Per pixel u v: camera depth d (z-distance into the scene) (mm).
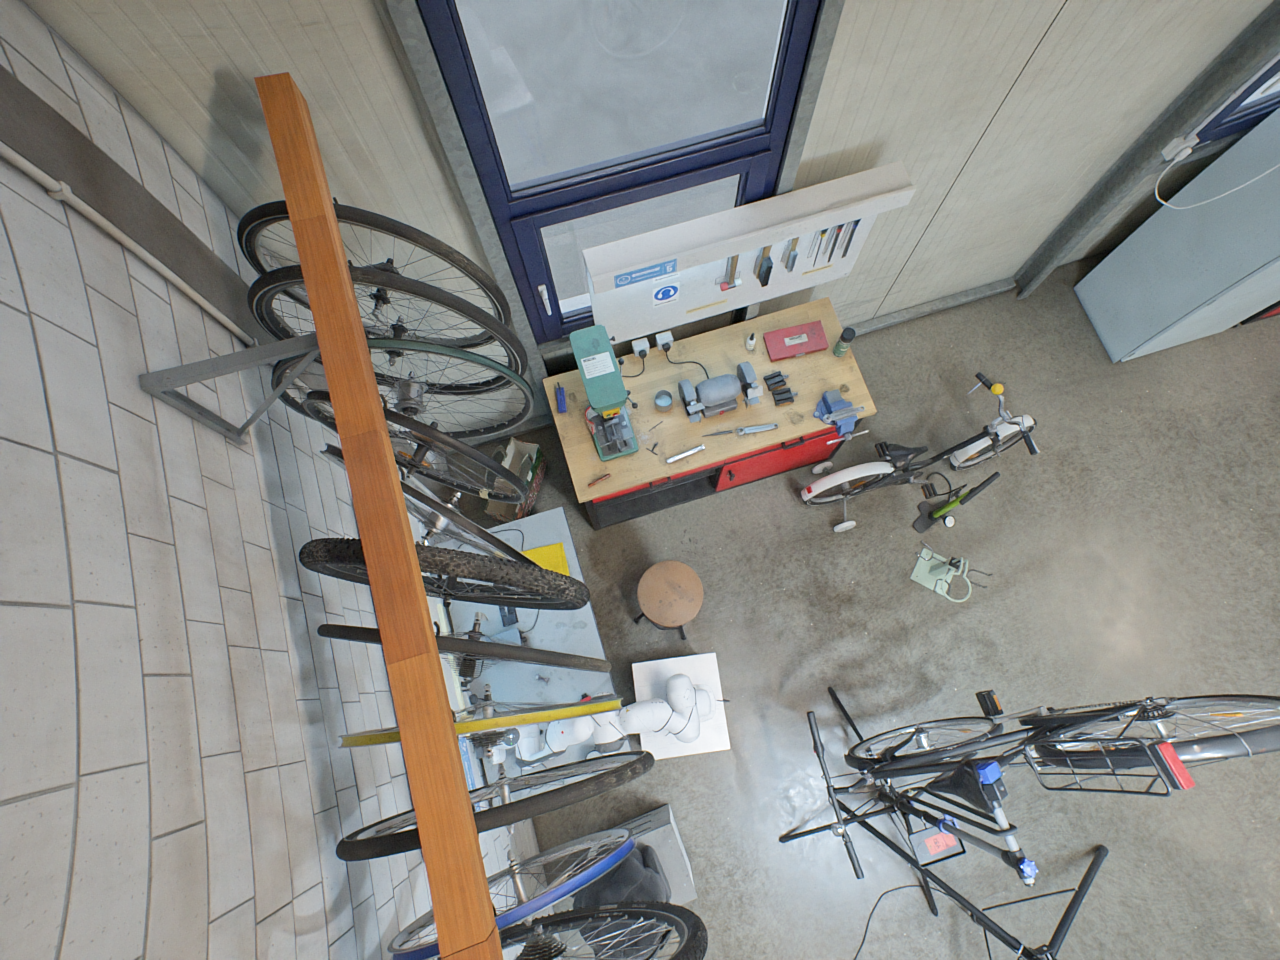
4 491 1124
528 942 1600
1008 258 4385
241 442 1815
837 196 2765
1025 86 2904
